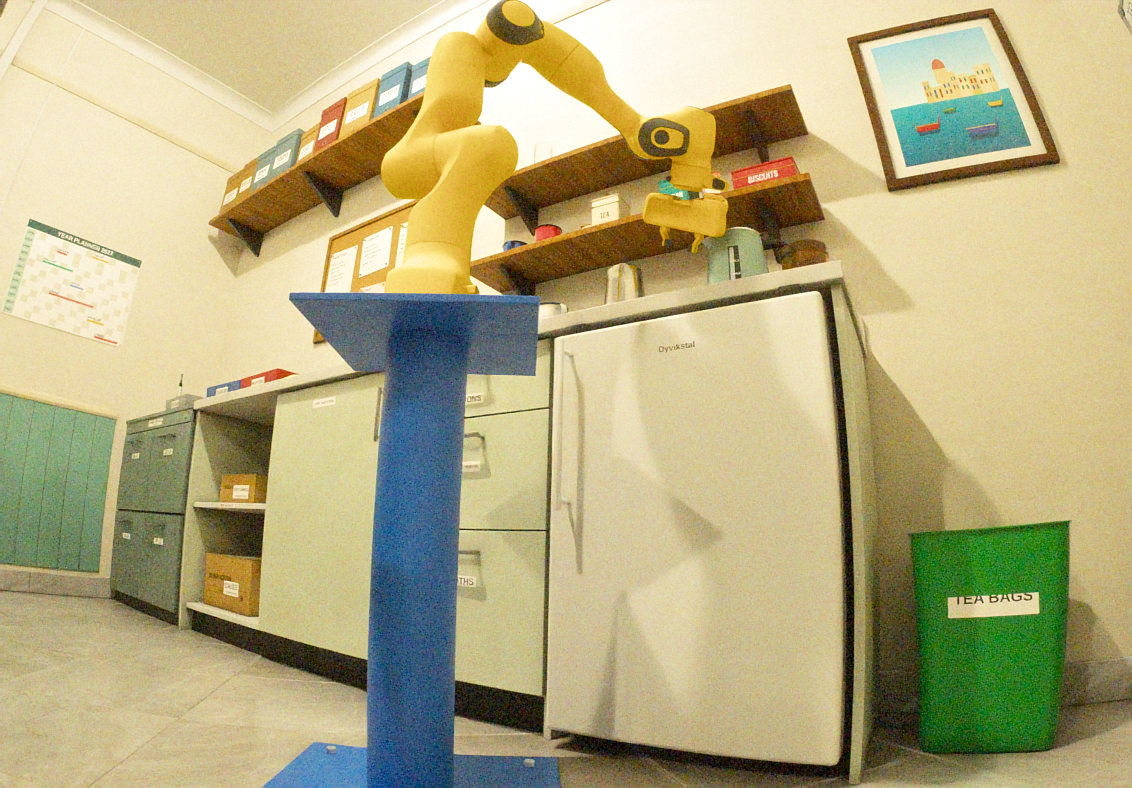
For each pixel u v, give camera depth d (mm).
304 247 2939
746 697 912
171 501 2175
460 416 895
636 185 1914
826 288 1042
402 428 846
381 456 856
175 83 2969
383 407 881
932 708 907
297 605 1605
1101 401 1089
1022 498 1154
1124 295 1088
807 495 941
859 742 826
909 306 1387
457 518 865
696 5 1954
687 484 1056
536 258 1854
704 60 1881
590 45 2185
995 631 874
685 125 1220
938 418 1298
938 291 1353
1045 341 1187
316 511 1638
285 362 2785
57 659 1211
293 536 1675
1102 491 1052
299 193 2850
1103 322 1112
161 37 2717
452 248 934
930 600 952
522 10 1024
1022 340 1219
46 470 2285
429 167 983
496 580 1265
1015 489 1167
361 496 1547
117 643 1552
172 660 1478
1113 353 1088
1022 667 831
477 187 971
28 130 2226
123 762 728
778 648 906
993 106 1328
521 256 1842
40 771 599
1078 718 880
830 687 847
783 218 1561
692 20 1947
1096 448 1078
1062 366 1155
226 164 3267
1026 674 824
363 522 1522
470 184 961
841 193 1540
